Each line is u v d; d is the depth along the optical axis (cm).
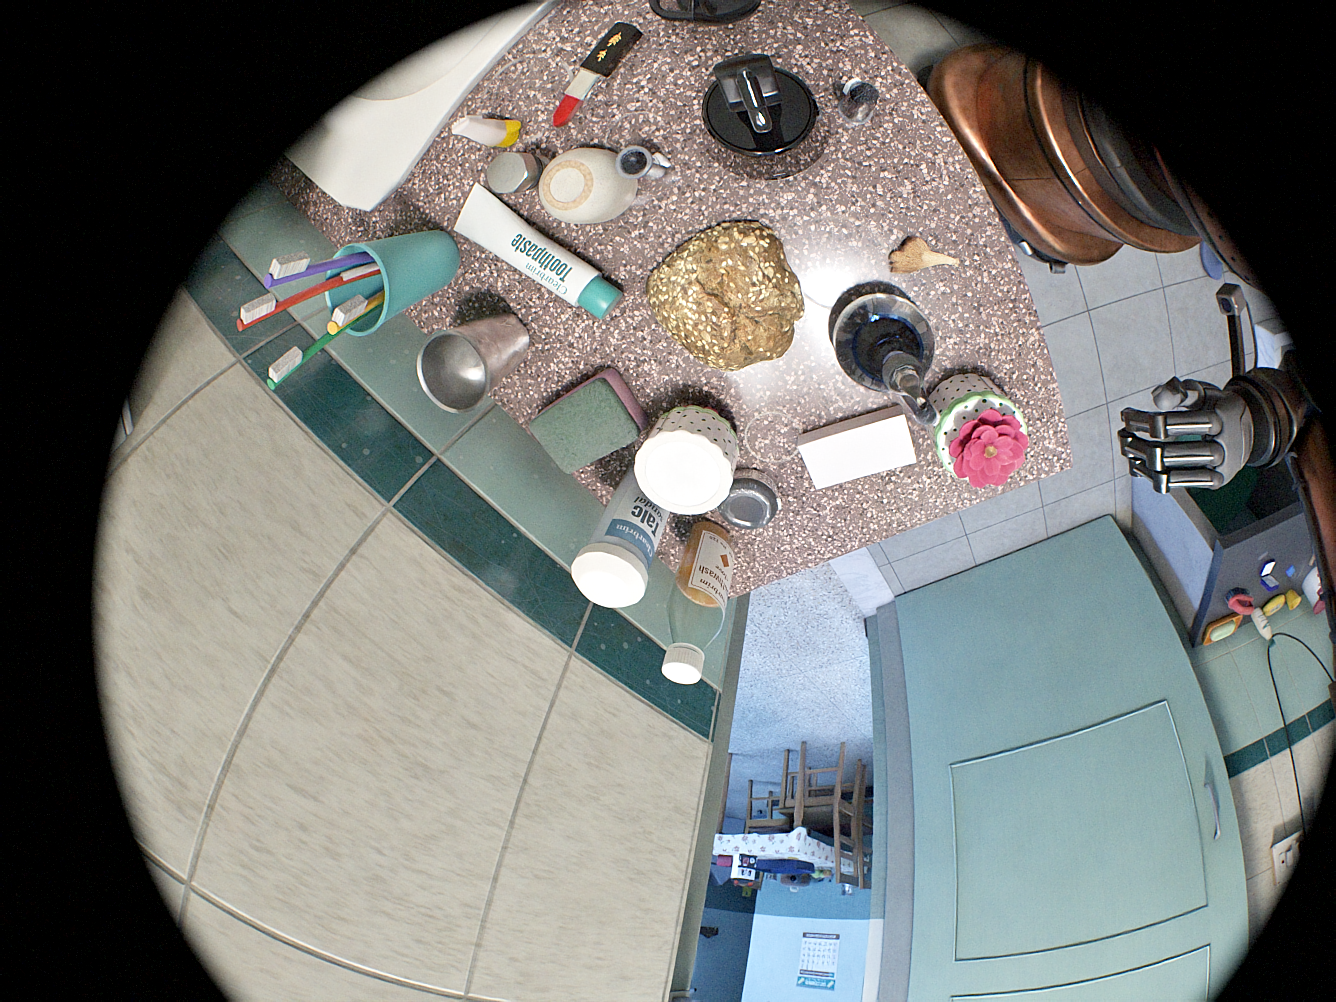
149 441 8.7
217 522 14.2
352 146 12.5
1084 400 86.0
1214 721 64.5
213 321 11.7
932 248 21.5
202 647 12.5
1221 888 35.5
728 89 7.8
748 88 5.7
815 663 205.0
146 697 8.3
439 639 27.2
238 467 15.6
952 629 134.9
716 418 32.7
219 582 14.1
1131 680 82.0
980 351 26.6
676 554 49.9
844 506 41.2
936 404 29.2
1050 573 117.8
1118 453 93.4
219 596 14.0
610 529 33.3
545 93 14.1
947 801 103.5
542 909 26.0
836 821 239.4
